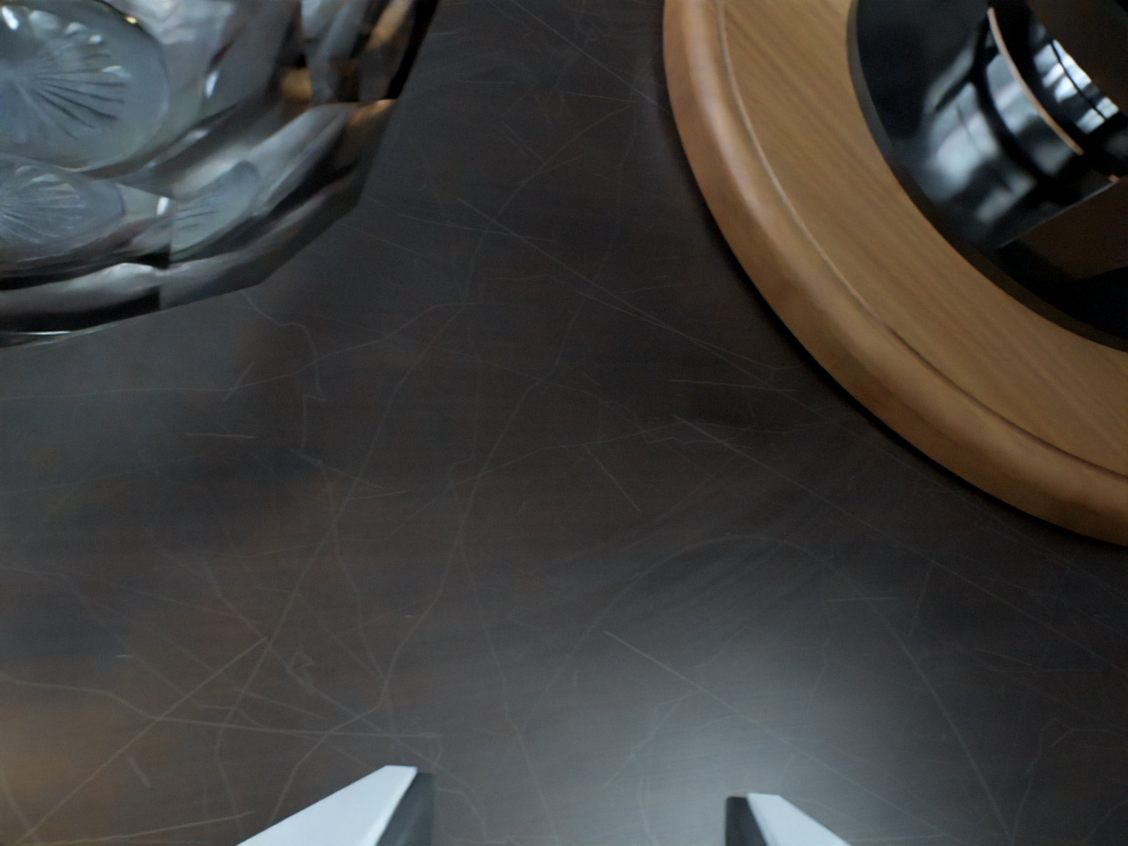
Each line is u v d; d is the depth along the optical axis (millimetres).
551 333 225
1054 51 272
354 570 185
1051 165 273
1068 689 238
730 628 210
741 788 196
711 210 256
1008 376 251
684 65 263
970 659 231
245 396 192
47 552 168
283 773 167
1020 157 276
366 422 199
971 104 284
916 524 242
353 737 173
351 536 188
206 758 164
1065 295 266
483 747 181
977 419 241
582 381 223
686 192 260
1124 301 273
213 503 181
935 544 241
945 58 296
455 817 174
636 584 206
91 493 174
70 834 154
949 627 232
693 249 253
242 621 174
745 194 247
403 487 196
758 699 206
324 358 201
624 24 278
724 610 212
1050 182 275
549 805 181
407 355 209
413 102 238
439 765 177
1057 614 246
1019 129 274
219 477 183
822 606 222
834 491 237
